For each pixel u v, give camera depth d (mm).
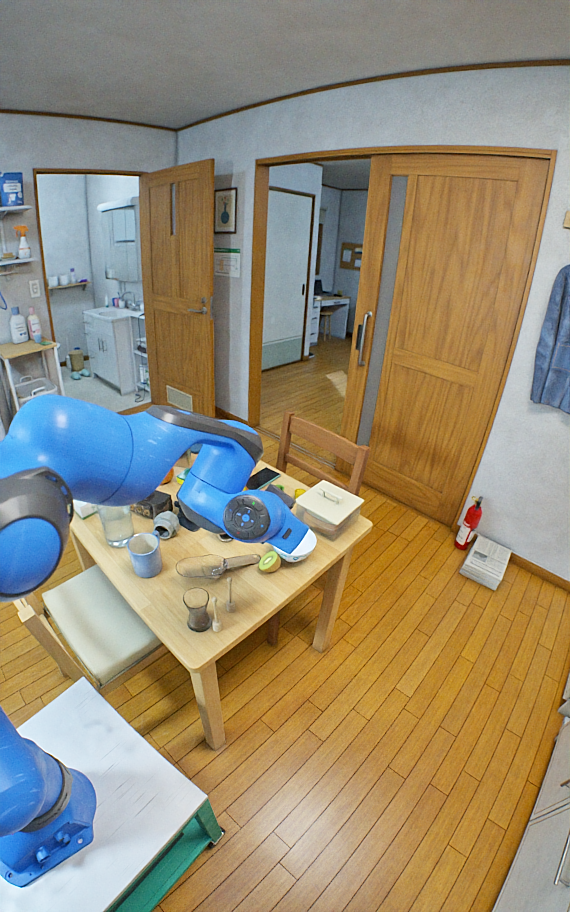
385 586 1840
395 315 2008
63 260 3996
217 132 2280
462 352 1827
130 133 2297
